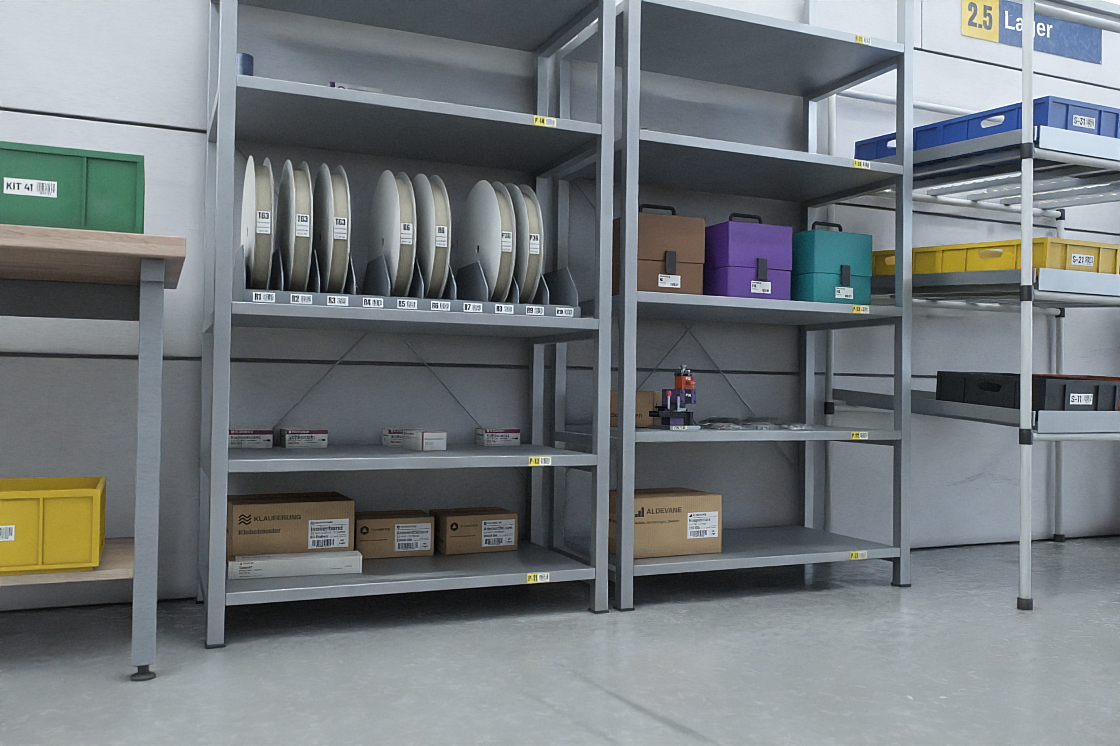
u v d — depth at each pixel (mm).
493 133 2526
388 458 2285
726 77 3193
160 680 1884
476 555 2664
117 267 2038
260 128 2511
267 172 2303
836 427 3086
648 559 2641
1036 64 3888
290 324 2497
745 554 2745
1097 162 2752
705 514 2742
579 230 3064
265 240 2241
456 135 2552
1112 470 4038
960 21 3726
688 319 3177
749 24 2729
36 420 2448
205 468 2316
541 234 2503
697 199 3241
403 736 1603
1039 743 1614
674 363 3198
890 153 3241
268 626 2317
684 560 2634
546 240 3018
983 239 3761
